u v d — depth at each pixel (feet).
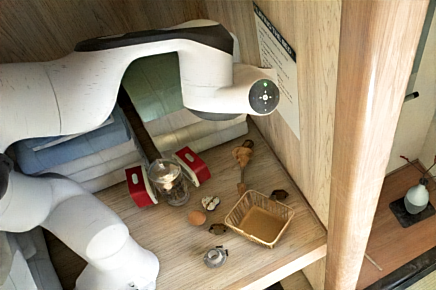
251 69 2.693
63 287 3.727
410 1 1.780
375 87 2.123
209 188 4.435
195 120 4.205
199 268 3.957
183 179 4.082
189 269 3.941
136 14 4.135
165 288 3.821
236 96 2.535
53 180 2.736
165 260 3.962
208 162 4.610
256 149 4.777
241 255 4.073
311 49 2.639
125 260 3.409
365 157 2.645
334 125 2.671
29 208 2.416
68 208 2.775
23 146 3.656
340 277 4.466
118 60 2.109
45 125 1.948
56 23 3.800
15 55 3.811
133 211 4.196
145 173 4.119
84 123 2.068
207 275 3.929
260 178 4.573
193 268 3.950
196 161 4.263
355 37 1.966
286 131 3.942
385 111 2.354
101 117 2.120
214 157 4.654
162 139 4.181
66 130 2.044
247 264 4.030
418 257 6.773
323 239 4.259
